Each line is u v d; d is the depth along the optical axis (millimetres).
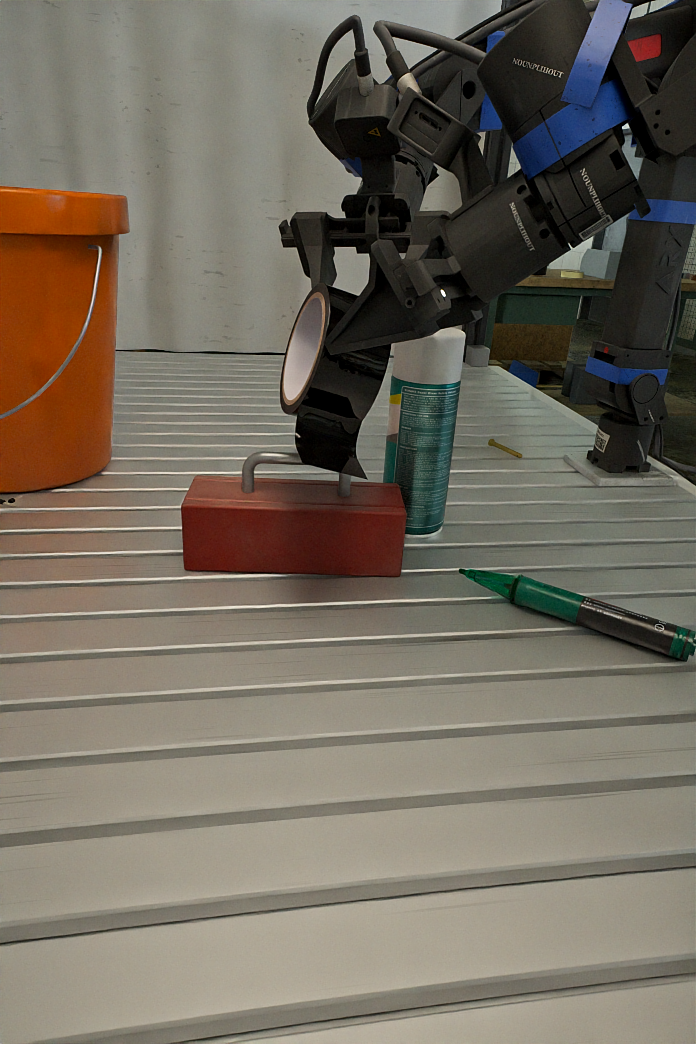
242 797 362
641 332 758
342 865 329
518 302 3559
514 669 477
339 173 1305
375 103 526
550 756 402
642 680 474
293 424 983
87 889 311
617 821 362
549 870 338
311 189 1312
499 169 1312
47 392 667
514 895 320
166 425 941
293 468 815
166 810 352
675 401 4204
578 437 993
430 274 391
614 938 304
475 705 440
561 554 644
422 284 390
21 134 1222
